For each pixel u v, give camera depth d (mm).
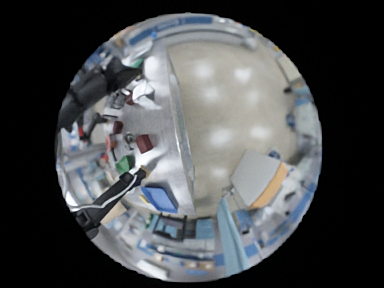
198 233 1014
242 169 968
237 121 988
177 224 841
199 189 1340
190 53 678
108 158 1012
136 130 286
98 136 600
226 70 741
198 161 1208
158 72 208
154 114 262
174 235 977
